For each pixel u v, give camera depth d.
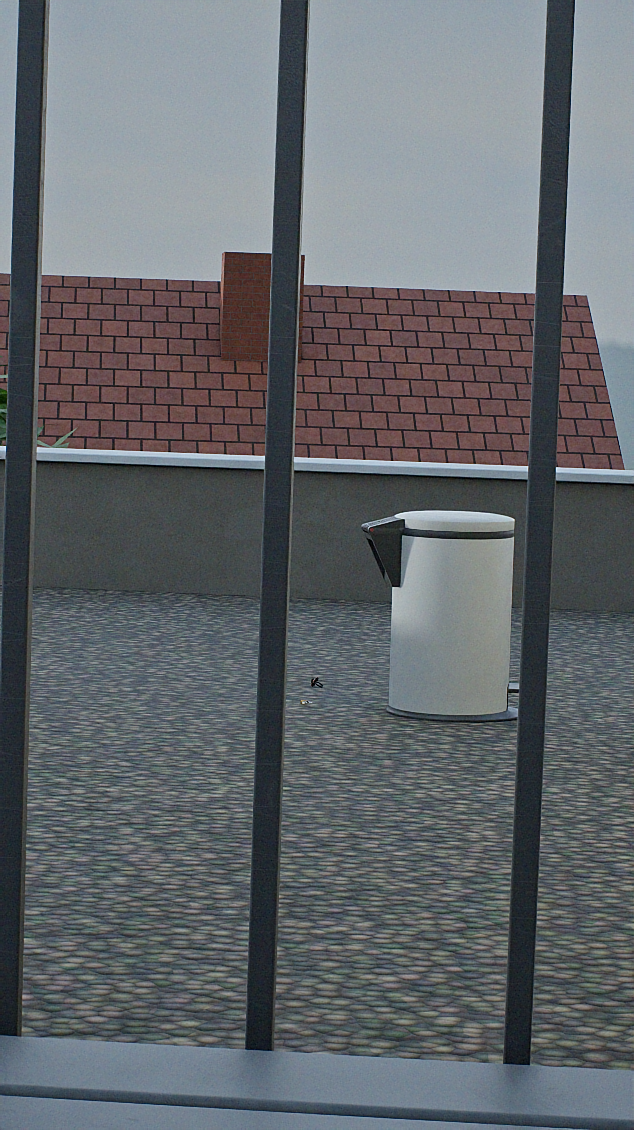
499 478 8.214
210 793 4.559
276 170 1.124
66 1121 0.999
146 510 8.342
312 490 8.295
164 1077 1.066
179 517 8.335
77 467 8.351
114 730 5.273
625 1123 1.026
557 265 1.117
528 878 1.137
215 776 4.744
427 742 5.262
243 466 8.277
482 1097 1.053
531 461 1.124
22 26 1.128
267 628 1.139
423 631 5.577
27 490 1.143
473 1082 1.075
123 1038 2.911
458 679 5.570
